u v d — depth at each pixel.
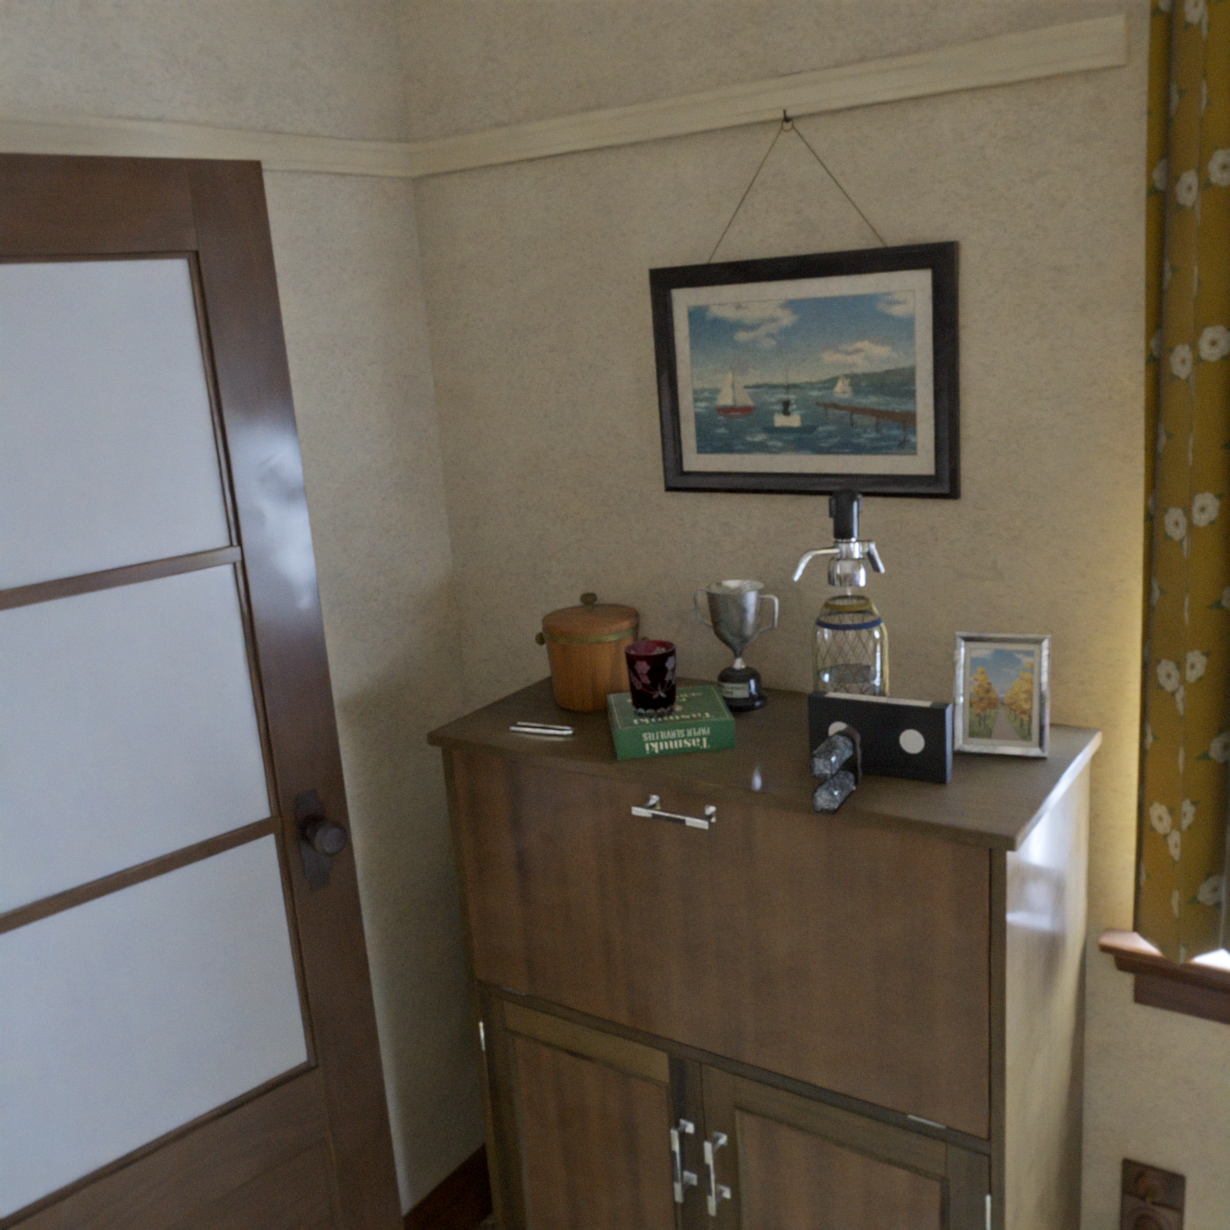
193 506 1.677
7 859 1.565
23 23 1.623
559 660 1.968
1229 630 1.572
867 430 1.850
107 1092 1.697
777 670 2.048
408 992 2.389
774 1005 1.700
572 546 2.225
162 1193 1.755
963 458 1.788
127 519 1.617
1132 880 1.798
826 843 1.589
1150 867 1.694
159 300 1.610
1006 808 1.507
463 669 2.449
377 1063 1.990
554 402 2.170
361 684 2.222
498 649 2.386
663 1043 1.834
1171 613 1.584
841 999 1.635
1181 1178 1.857
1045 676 1.643
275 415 1.725
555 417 2.177
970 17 1.640
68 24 1.674
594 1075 1.938
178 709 1.698
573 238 2.067
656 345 2.001
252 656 1.757
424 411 2.301
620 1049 1.885
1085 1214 1.972
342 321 2.118
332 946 1.902
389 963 2.339
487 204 2.148
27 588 1.529
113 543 1.608
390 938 2.336
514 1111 2.053
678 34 1.875
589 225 2.044
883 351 1.805
